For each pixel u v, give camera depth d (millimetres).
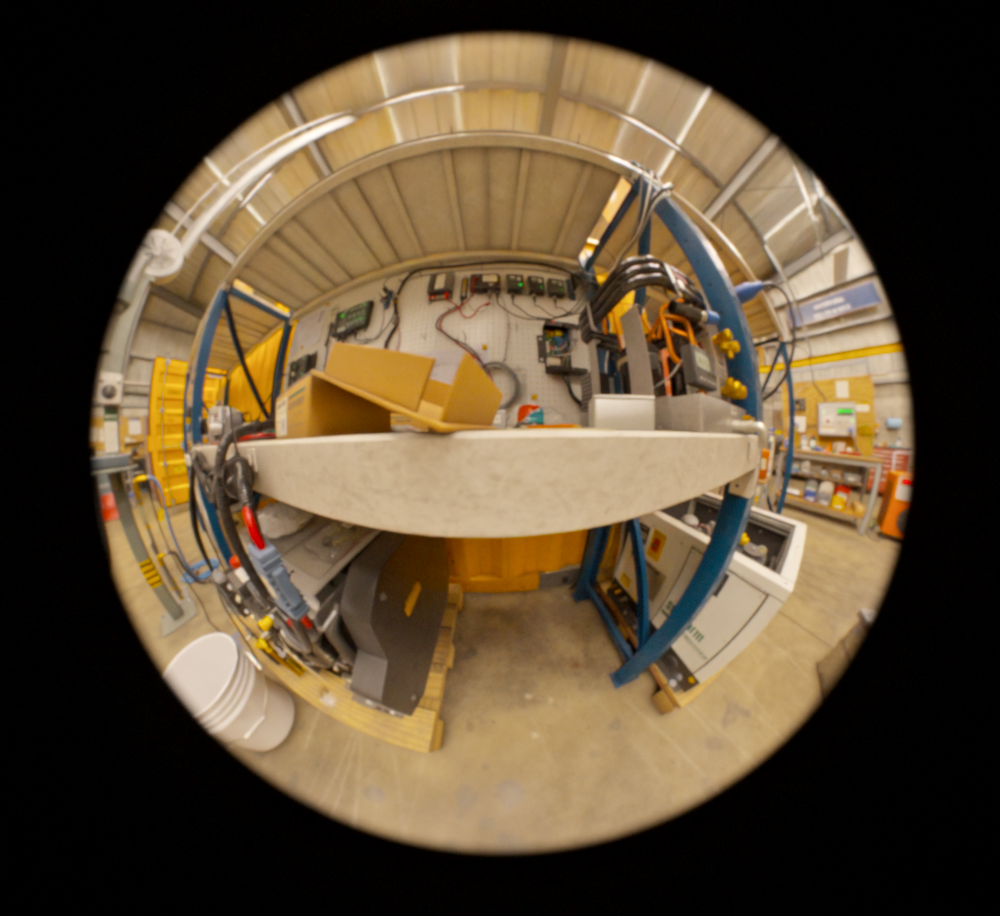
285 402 112
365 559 262
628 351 235
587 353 674
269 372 639
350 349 88
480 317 642
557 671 327
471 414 115
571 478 89
